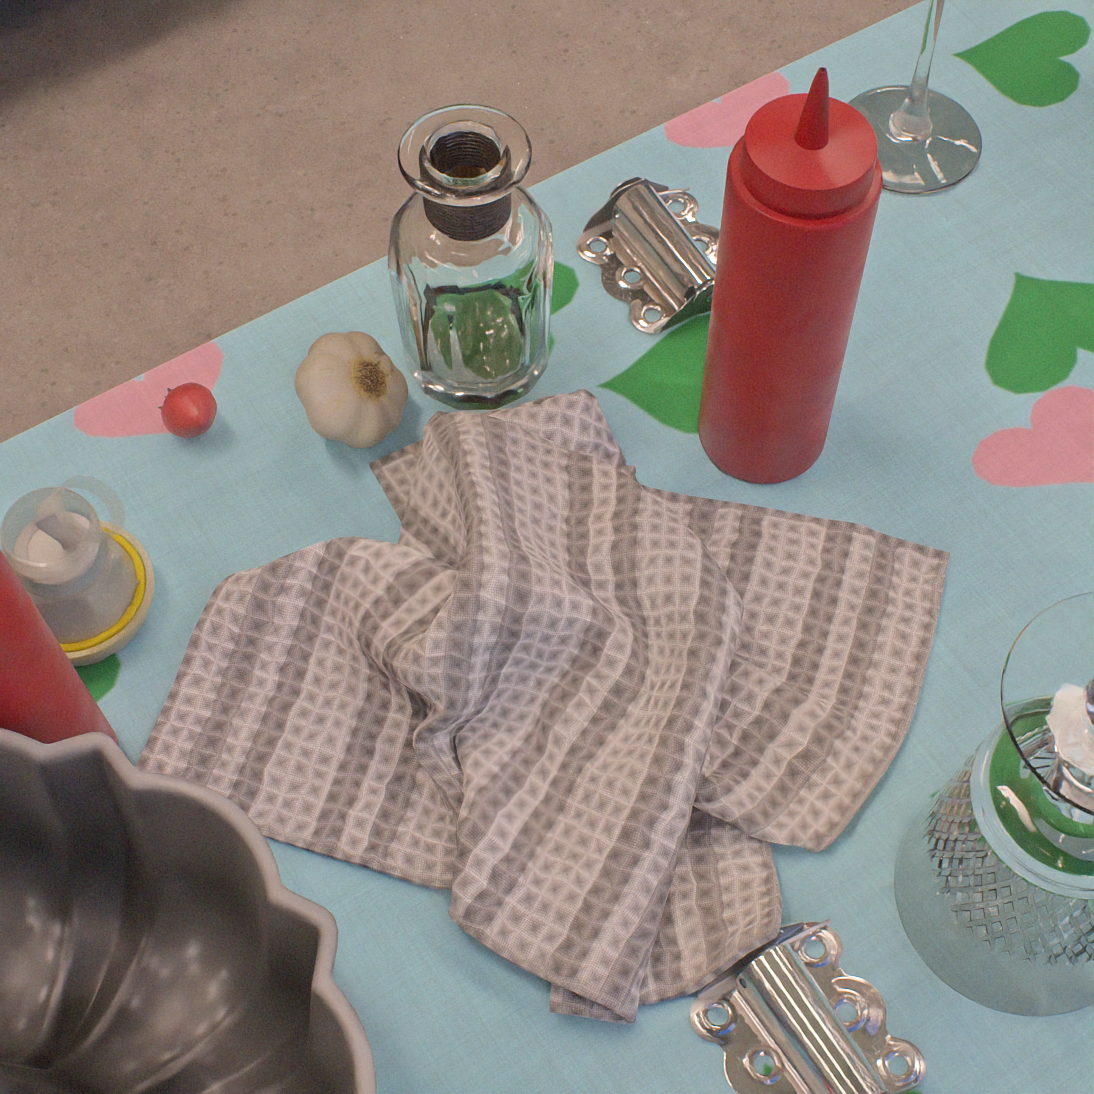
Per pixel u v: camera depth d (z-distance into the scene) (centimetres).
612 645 68.3
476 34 216.4
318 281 196.5
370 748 70.0
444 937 66.3
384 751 69.9
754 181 63.0
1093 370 79.8
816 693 71.2
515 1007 65.0
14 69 213.7
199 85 212.1
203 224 200.8
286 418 78.5
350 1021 54.9
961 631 73.0
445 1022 64.7
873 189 63.8
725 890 66.6
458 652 66.6
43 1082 58.4
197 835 60.5
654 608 70.0
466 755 68.4
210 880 62.8
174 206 202.2
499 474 71.9
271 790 69.1
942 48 90.4
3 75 213.2
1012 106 88.3
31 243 199.5
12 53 215.2
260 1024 63.1
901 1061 63.9
